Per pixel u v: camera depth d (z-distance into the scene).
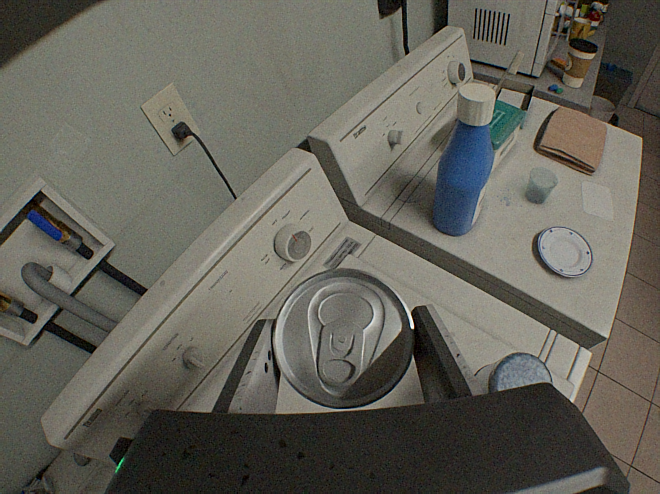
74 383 0.398
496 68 0.936
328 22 0.641
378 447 0.050
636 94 1.837
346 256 0.603
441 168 0.509
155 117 0.461
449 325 0.489
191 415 0.061
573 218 0.565
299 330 0.117
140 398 0.448
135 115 0.436
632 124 1.843
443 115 0.820
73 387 0.395
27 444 0.477
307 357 0.113
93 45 0.333
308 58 0.657
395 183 0.711
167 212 0.575
